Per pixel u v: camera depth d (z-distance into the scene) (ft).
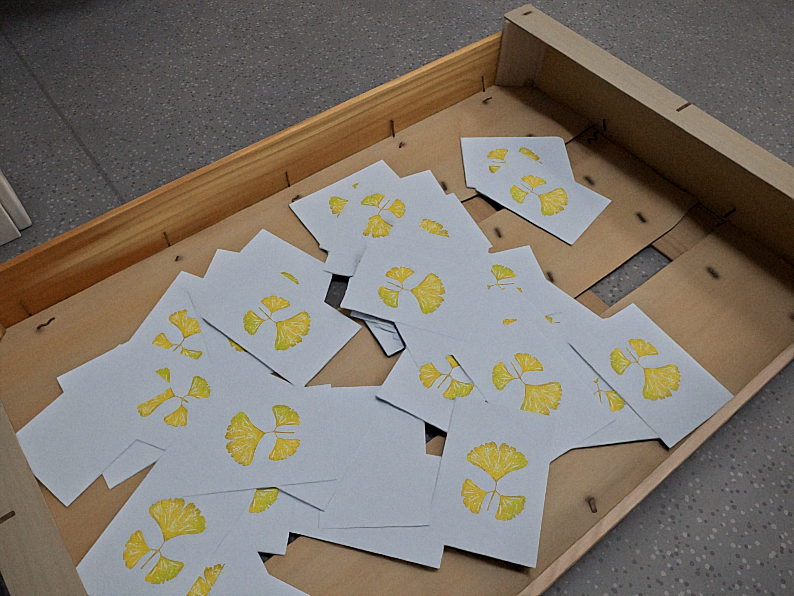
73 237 1.584
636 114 1.963
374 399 1.514
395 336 1.615
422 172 1.978
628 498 1.217
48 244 1.563
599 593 1.298
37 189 1.961
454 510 1.345
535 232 1.847
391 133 2.087
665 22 2.543
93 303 1.686
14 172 2.005
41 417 1.480
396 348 1.597
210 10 2.562
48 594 1.041
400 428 1.464
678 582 1.311
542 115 2.156
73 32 2.465
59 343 1.613
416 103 2.065
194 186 1.719
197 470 1.405
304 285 1.717
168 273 1.747
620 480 1.417
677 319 1.673
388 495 1.372
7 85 2.267
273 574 1.295
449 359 1.562
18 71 2.316
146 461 1.426
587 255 1.799
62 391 1.533
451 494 1.365
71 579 1.055
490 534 1.311
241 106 2.204
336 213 1.872
